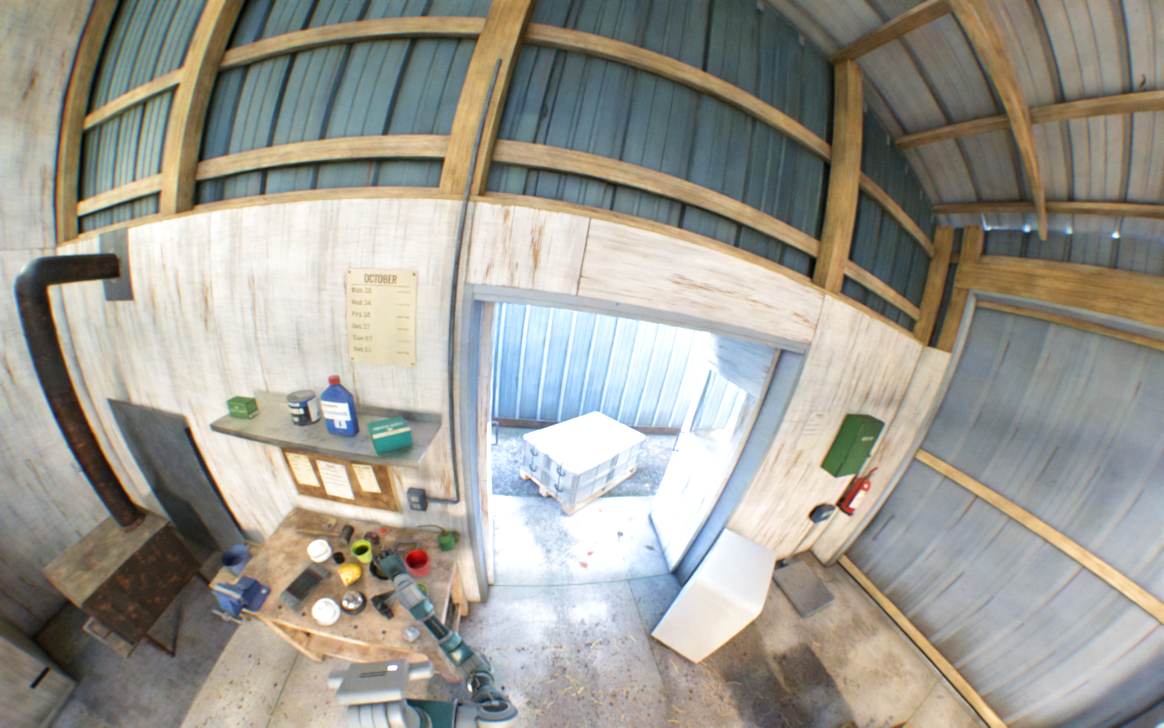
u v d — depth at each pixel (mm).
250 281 646
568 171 866
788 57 743
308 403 738
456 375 958
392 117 687
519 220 809
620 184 928
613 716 921
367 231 714
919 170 1019
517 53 614
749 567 1236
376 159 719
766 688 1019
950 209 1028
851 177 917
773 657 1228
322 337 800
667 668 1222
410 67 608
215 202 537
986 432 1028
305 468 952
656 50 711
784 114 882
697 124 882
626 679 1149
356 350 845
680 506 2126
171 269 490
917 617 1084
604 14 612
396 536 1102
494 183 862
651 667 1231
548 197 919
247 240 588
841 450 1481
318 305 757
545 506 2624
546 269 885
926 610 1044
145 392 583
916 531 1394
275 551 749
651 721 893
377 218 707
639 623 1550
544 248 858
